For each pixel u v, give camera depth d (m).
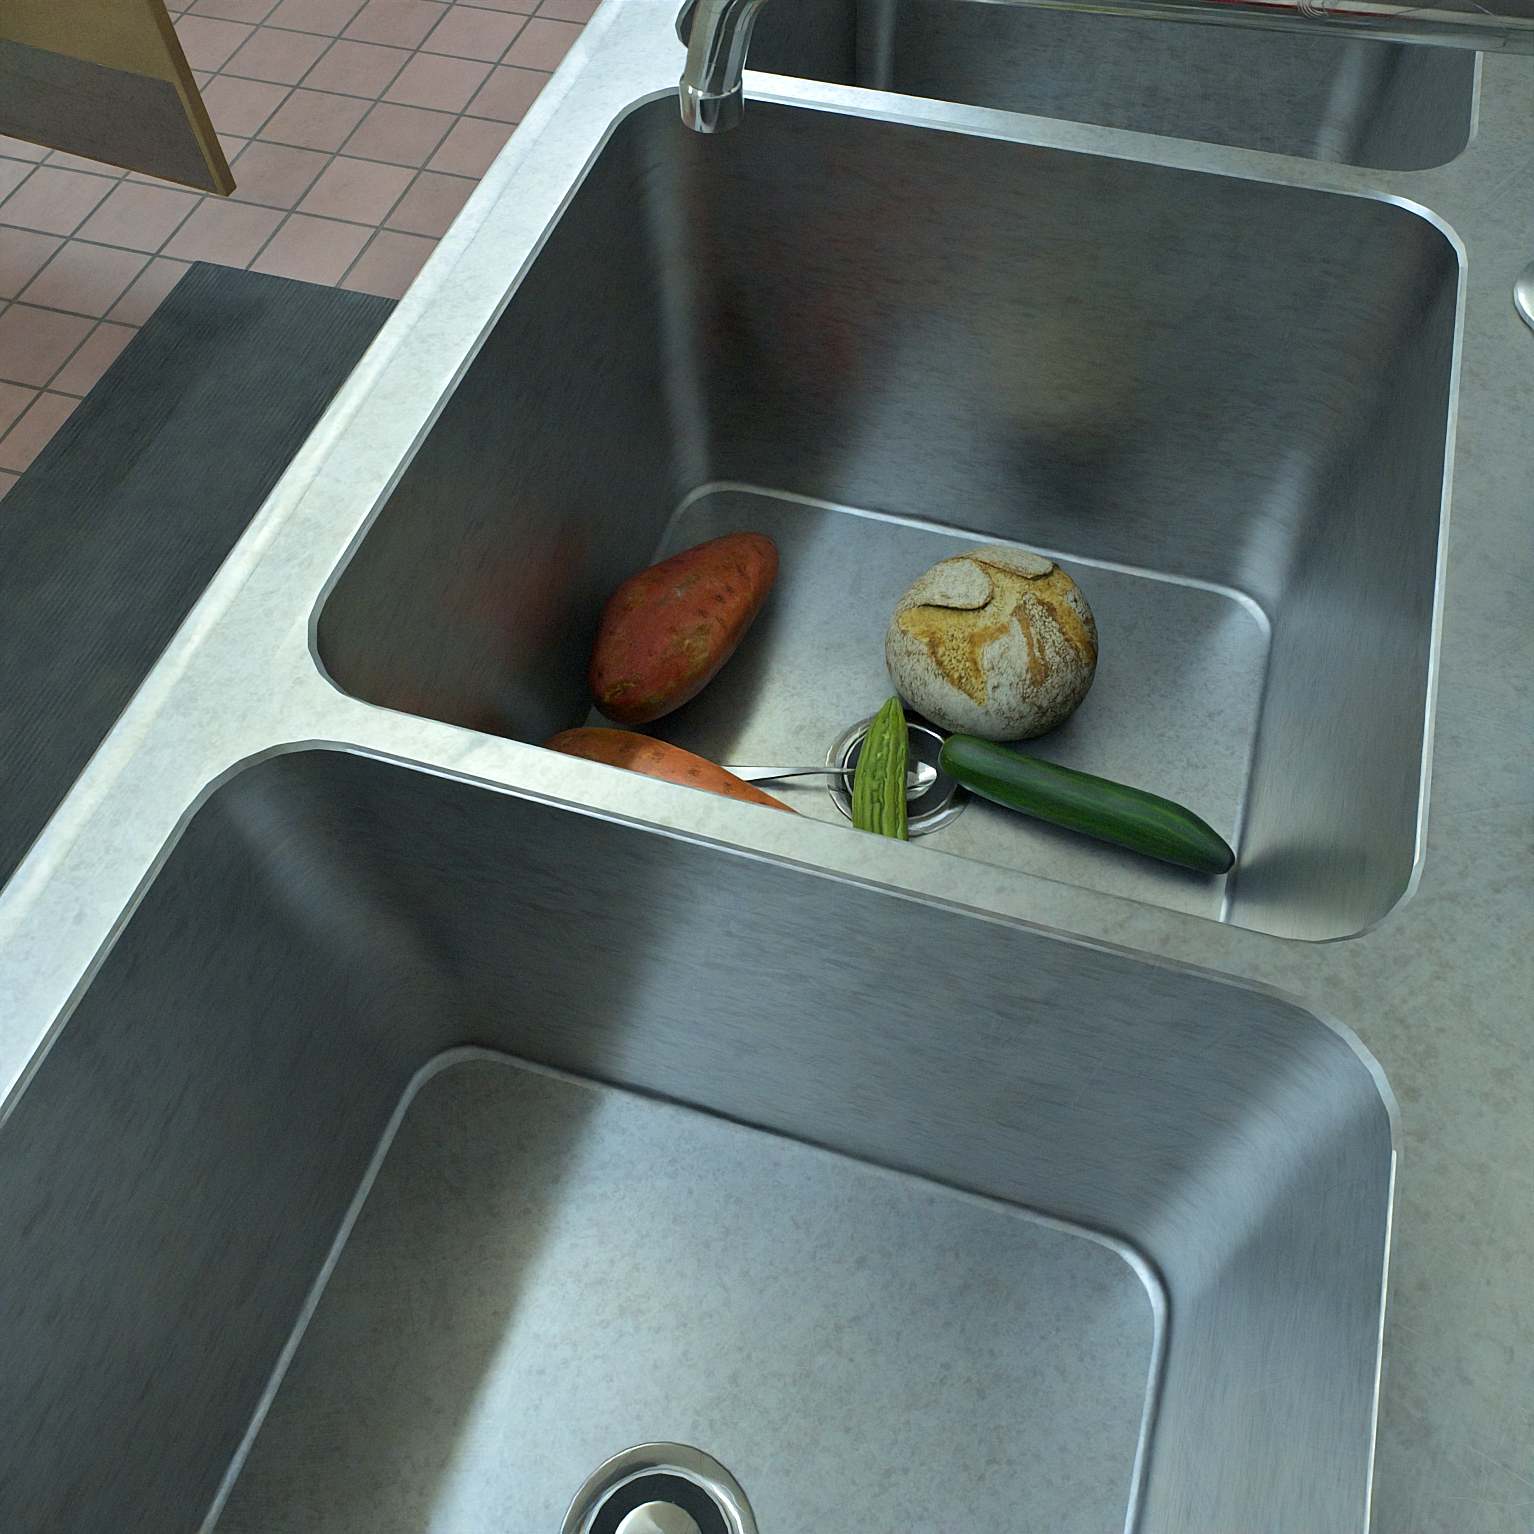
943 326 0.909
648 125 0.833
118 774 0.570
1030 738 0.954
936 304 0.896
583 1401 0.736
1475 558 0.615
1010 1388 0.735
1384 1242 0.463
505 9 2.508
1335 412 0.864
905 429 0.990
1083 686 0.923
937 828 0.916
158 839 0.553
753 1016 0.676
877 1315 0.756
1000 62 1.252
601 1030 0.758
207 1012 0.605
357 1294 0.768
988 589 0.911
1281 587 0.976
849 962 0.595
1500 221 0.737
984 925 0.533
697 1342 0.751
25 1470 0.554
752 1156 0.804
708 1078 0.768
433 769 0.570
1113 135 0.786
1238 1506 0.545
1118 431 0.935
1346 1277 0.491
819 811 0.927
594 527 0.919
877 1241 0.777
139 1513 0.647
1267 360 0.856
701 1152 0.806
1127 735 0.954
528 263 0.741
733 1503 0.708
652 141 0.843
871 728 0.920
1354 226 0.771
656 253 0.901
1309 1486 0.473
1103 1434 0.722
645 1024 0.730
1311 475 0.906
